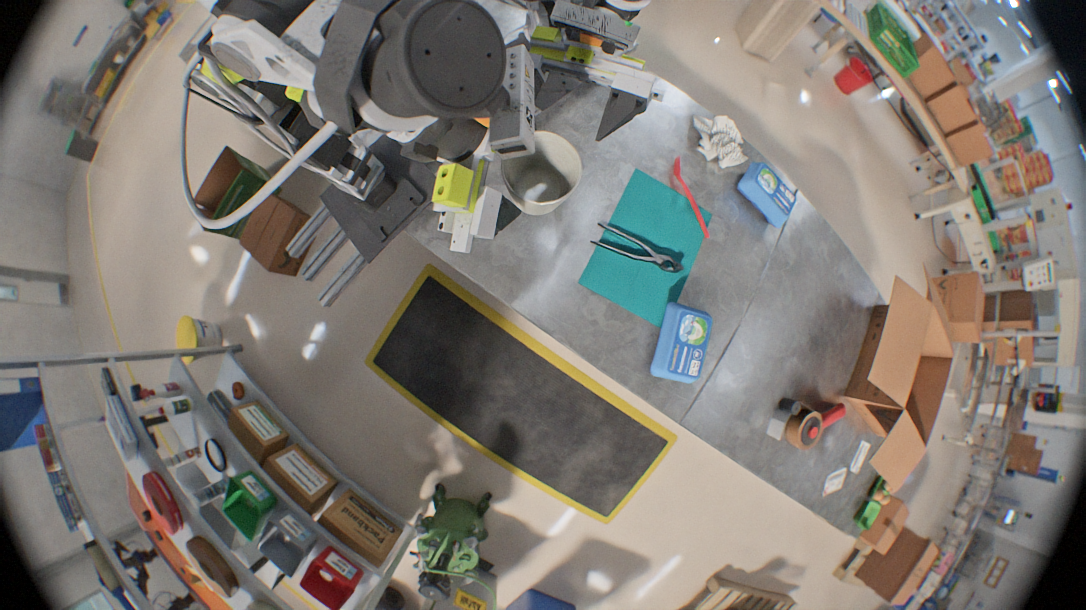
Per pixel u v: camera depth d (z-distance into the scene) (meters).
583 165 0.660
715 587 1.250
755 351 0.641
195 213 0.162
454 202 0.229
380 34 0.112
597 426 1.402
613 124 0.320
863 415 0.611
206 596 0.613
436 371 1.409
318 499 1.068
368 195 0.542
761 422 0.631
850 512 0.611
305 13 0.084
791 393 0.635
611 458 1.393
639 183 0.659
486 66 0.128
